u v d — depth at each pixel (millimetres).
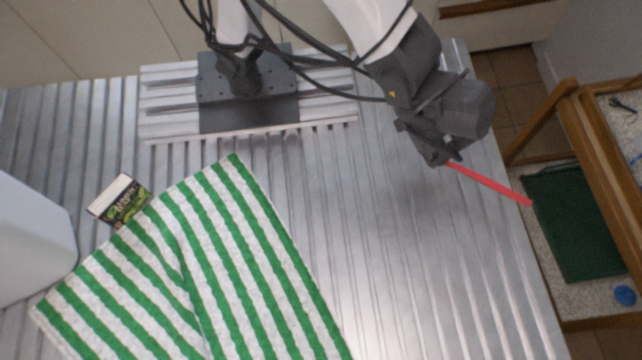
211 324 673
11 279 626
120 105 849
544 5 1607
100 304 691
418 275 698
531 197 1357
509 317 669
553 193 1379
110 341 668
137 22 1390
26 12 1310
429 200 754
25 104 867
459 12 1516
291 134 812
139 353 660
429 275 699
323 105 797
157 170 789
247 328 669
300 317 673
